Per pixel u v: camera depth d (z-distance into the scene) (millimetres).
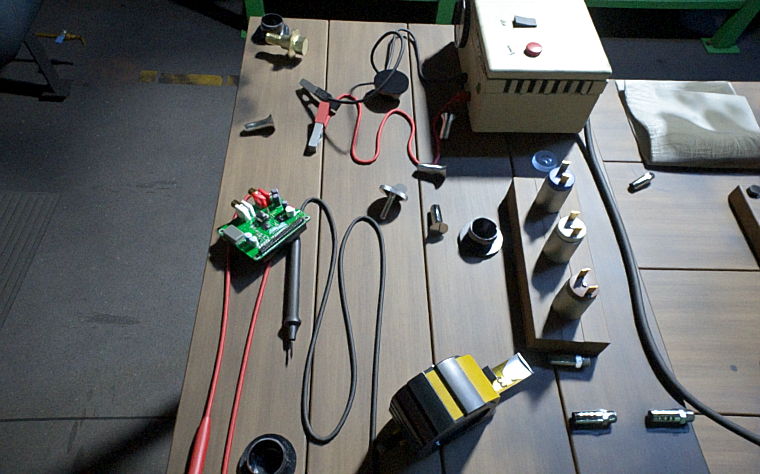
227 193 538
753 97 785
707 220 657
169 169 1679
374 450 409
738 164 695
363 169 566
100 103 1817
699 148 687
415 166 573
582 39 560
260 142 579
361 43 680
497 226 535
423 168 560
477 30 579
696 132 693
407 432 388
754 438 431
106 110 1801
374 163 572
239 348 450
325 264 499
